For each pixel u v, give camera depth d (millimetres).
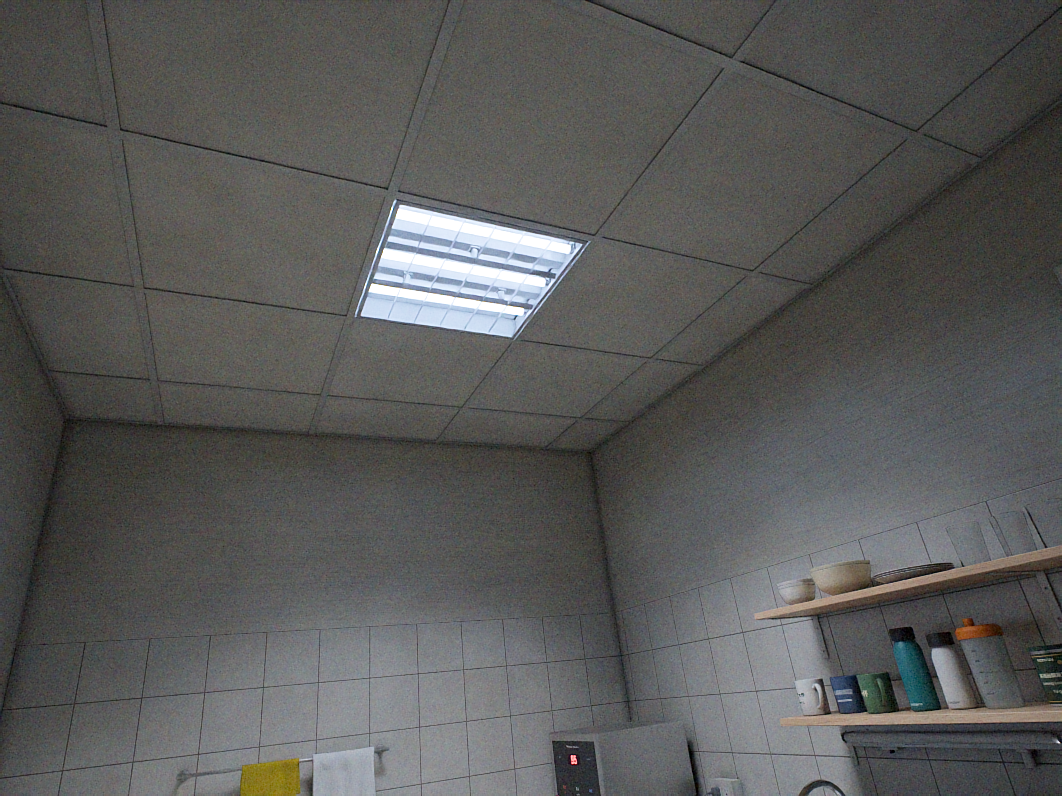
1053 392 1523
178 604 2412
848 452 2023
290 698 2431
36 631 2205
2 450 1871
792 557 2187
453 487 3083
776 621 2226
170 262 1764
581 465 3446
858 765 1895
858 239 1994
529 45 1287
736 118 1510
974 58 1424
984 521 1638
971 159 1712
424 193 1627
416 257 1923
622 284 2086
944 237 1801
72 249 1677
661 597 2823
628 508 3121
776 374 2327
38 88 1260
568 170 1606
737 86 1428
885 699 1654
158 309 1950
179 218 1617
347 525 2798
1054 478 1506
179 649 2353
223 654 2403
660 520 2879
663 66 1362
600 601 3143
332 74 1300
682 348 2531
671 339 2455
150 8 1144
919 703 1592
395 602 2742
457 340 2299
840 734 1863
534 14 1229
